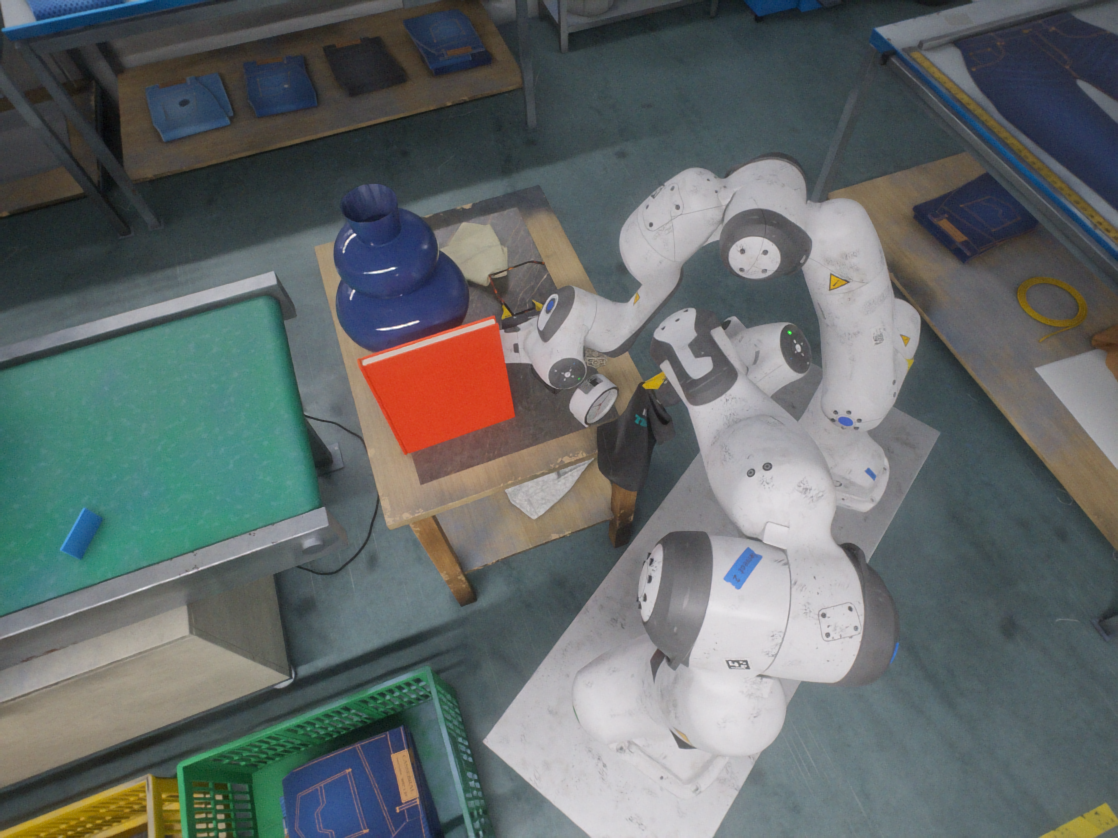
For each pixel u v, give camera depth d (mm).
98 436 1395
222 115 2753
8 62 2830
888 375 1010
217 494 1324
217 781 1557
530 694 1160
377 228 1173
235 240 2714
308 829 1530
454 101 2831
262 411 1419
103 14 2105
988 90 1802
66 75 2866
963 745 1752
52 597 1225
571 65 3270
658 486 2137
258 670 1606
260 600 1717
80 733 1518
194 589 1283
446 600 1966
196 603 1368
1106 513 1855
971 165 2571
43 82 2196
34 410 1429
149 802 1401
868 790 1704
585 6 3223
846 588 540
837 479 1294
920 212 2382
